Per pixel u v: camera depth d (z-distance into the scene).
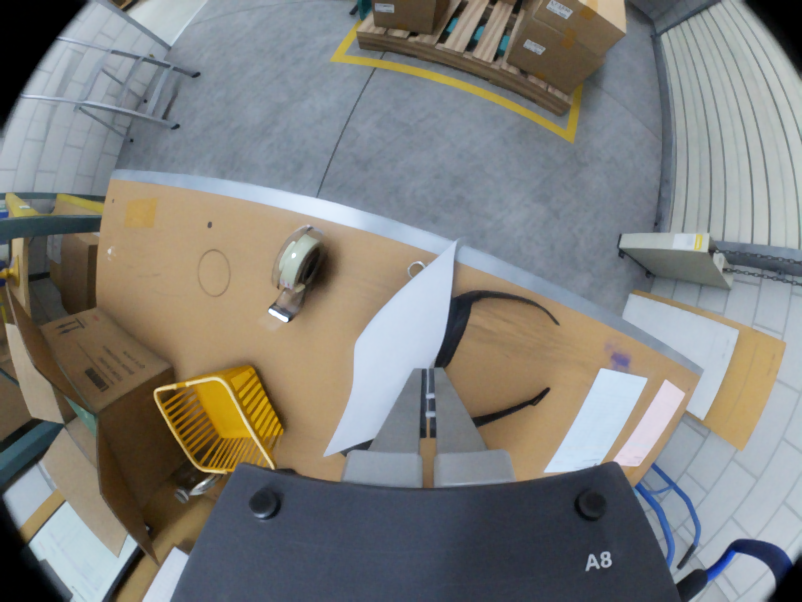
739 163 0.425
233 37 0.726
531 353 0.307
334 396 0.308
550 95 0.863
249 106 0.912
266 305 0.279
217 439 0.299
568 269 1.196
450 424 0.070
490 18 0.713
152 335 0.278
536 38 0.569
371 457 0.057
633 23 0.670
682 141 0.820
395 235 0.268
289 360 0.295
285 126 0.969
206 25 0.617
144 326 0.273
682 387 0.353
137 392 0.206
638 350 0.319
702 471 0.524
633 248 1.044
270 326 0.284
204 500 0.351
